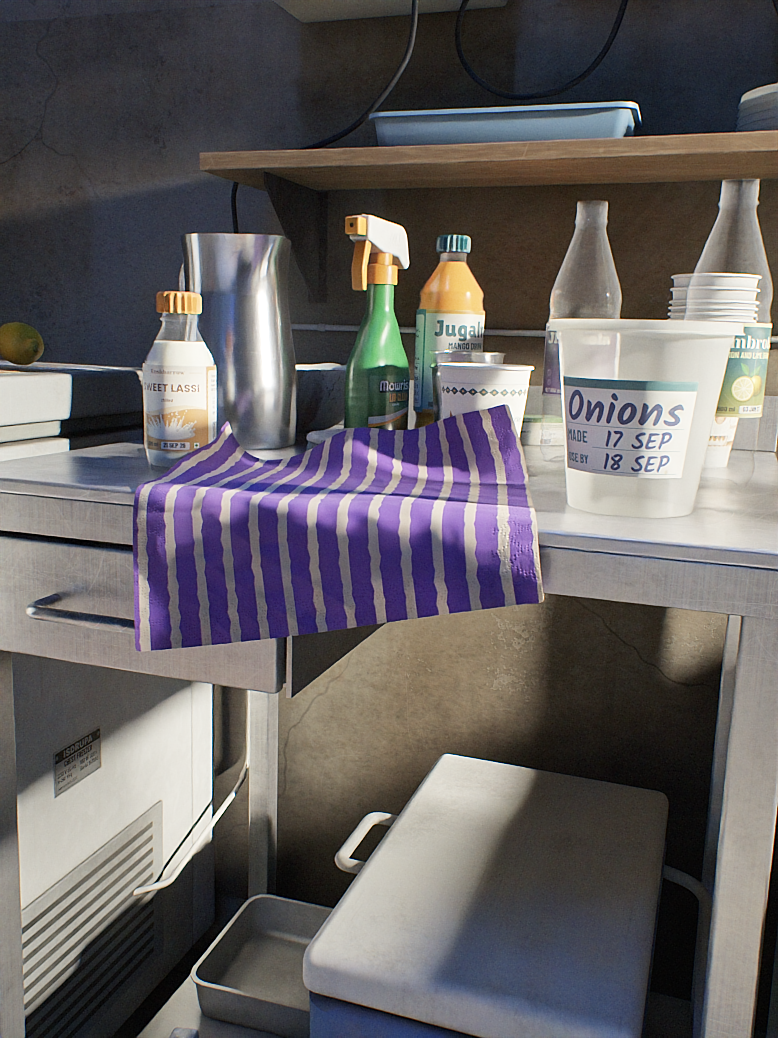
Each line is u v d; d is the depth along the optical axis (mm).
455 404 775
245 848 1406
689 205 1063
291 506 650
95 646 727
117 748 1128
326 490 695
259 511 654
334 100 1174
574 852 957
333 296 1217
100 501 702
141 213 1287
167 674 710
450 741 1268
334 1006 797
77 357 1359
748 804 594
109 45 1261
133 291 1311
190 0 1214
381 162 996
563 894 885
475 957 792
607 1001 746
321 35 1166
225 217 1248
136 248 1299
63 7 1274
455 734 1264
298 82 1186
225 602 656
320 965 790
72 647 734
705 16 1027
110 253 1313
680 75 1044
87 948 1103
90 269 1328
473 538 603
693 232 1066
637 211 1081
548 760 1227
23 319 1378
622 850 964
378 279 967
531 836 985
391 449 803
